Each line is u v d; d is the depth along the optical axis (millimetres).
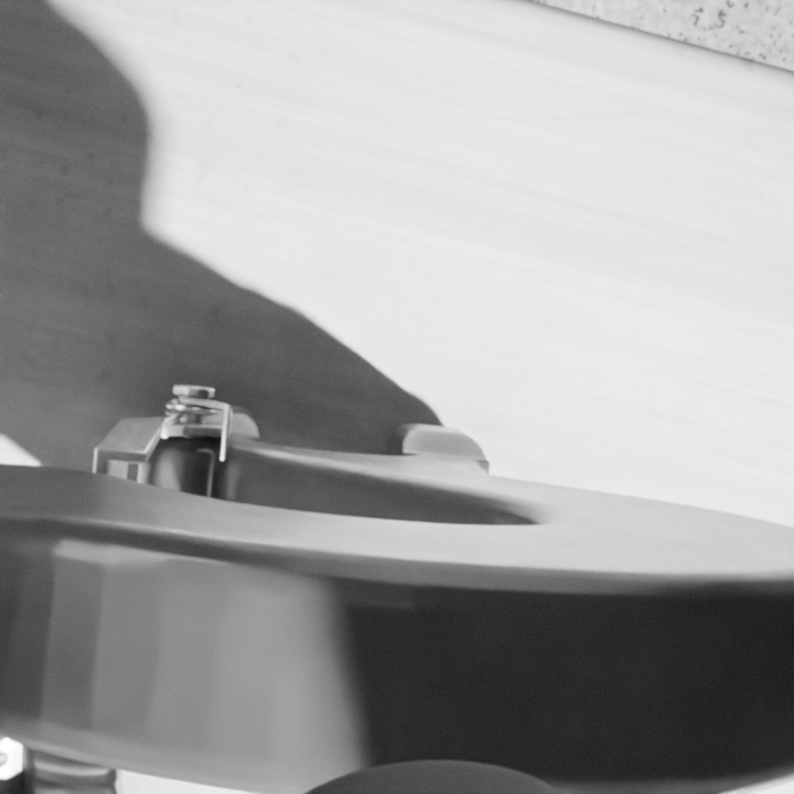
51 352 222
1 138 220
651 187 225
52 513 124
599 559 127
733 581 126
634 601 120
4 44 219
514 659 117
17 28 219
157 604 117
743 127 226
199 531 120
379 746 115
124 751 118
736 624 125
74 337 222
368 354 224
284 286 223
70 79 220
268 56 221
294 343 224
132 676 117
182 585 116
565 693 119
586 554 129
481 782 52
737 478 228
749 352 227
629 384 227
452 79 223
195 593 116
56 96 220
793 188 227
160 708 117
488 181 224
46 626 120
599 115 224
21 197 220
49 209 221
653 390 227
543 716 118
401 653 115
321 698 115
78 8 220
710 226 226
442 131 223
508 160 224
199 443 190
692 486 228
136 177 221
